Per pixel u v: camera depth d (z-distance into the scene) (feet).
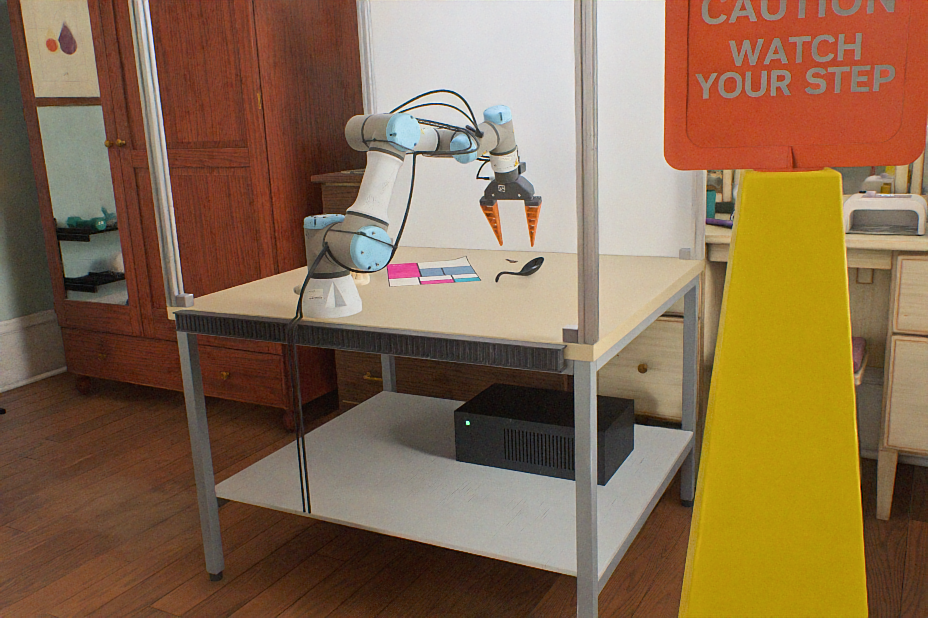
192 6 9.247
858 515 2.869
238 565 7.192
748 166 2.933
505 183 6.451
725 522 2.990
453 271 7.322
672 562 6.945
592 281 4.820
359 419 8.358
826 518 2.898
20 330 12.458
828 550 2.911
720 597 3.031
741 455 2.943
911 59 2.729
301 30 9.605
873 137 2.819
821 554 2.919
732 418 2.934
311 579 6.928
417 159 8.511
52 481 9.062
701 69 2.908
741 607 3.017
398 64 8.368
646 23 7.201
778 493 2.928
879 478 7.409
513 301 6.103
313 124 9.911
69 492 8.773
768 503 2.942
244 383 10.159
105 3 9.859
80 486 8.908
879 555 6.915
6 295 12.294
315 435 7.990
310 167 9.922
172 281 6.353
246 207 9.523
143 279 10.606
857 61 2.779
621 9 7.269
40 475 9.234
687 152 2.974
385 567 7.061
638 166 7.508
